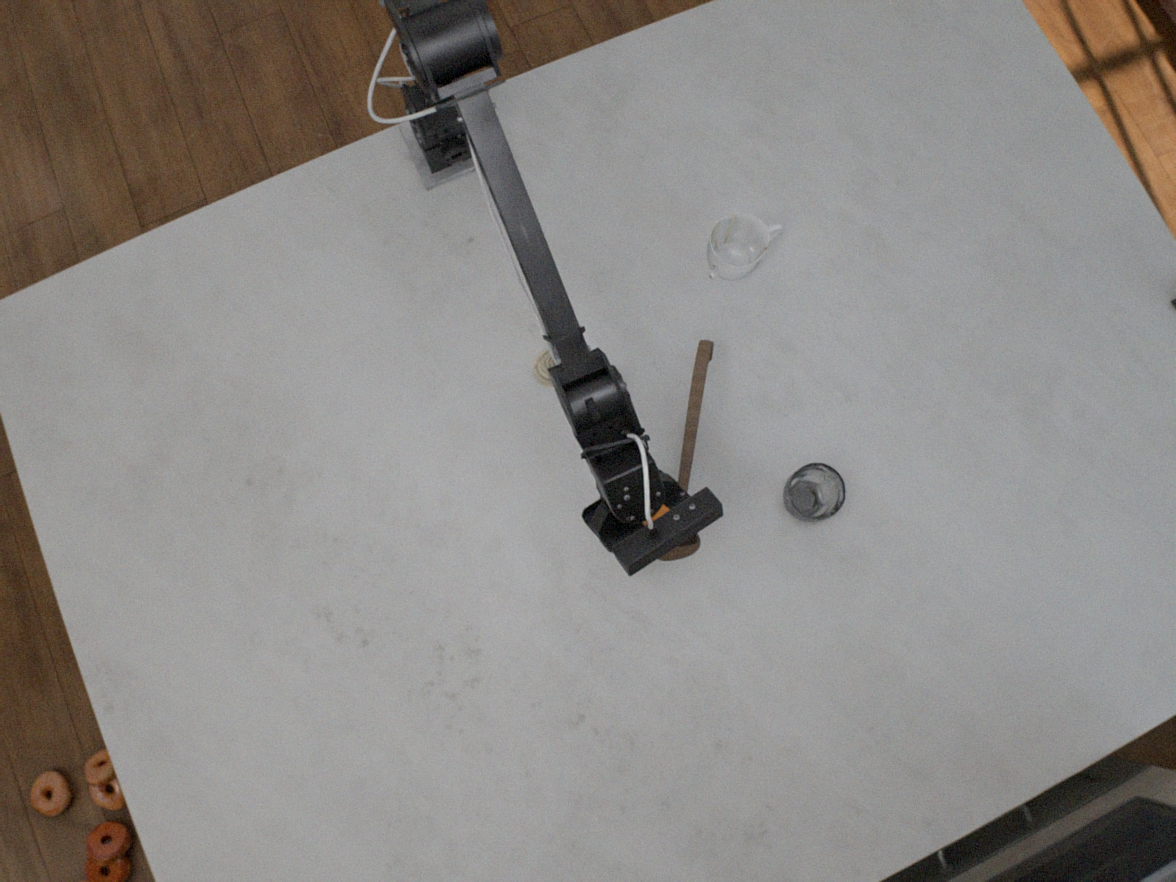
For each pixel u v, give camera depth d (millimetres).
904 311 1347
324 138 2307
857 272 1361
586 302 1352
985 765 1208
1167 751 1971
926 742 1215
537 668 1241
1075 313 1346
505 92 1428
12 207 2276
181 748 1218
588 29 2371
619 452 986
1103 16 2386
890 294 1353
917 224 1377
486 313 1349
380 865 1186
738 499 1289
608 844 1191
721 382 1325
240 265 1368
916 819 1194
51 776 1944
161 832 1194
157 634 1252
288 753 1217
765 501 1288
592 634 1250
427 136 1287
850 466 1298
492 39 843
